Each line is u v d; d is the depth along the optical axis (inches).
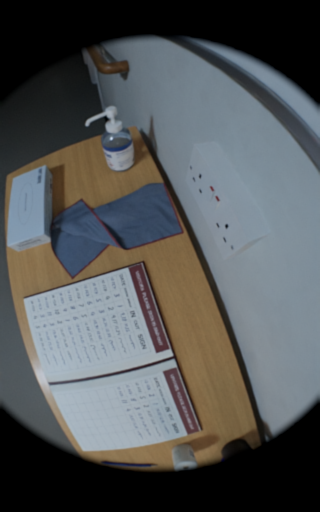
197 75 7.55
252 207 8.39
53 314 15.19
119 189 18.91
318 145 3.48
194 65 7.19
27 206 16.23
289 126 4.09
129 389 13.68
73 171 19.56
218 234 10.74
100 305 15.54
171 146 16.04
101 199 18.59
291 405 8.31
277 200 6.92
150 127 19.46
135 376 14.06
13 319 42.67
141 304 15.64
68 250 17.13
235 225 8.59
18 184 16.97
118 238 17.47
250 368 14.55
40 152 57.53
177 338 15.37
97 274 16.66
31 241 16.00
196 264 17.04
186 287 16.51
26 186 16.87
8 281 45.38
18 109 68.15
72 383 13.70
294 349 7.98
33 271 16.58
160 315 15.76
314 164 4.43
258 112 5.60
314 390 6.17
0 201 52.21
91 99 66.30
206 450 12.03
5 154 58.34
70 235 17.38
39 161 20.13
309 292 6.43
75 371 13.93
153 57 10.39
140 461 11.60
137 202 18.09
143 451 12.06
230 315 16.38
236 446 11.02
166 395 13.59
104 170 19.56
